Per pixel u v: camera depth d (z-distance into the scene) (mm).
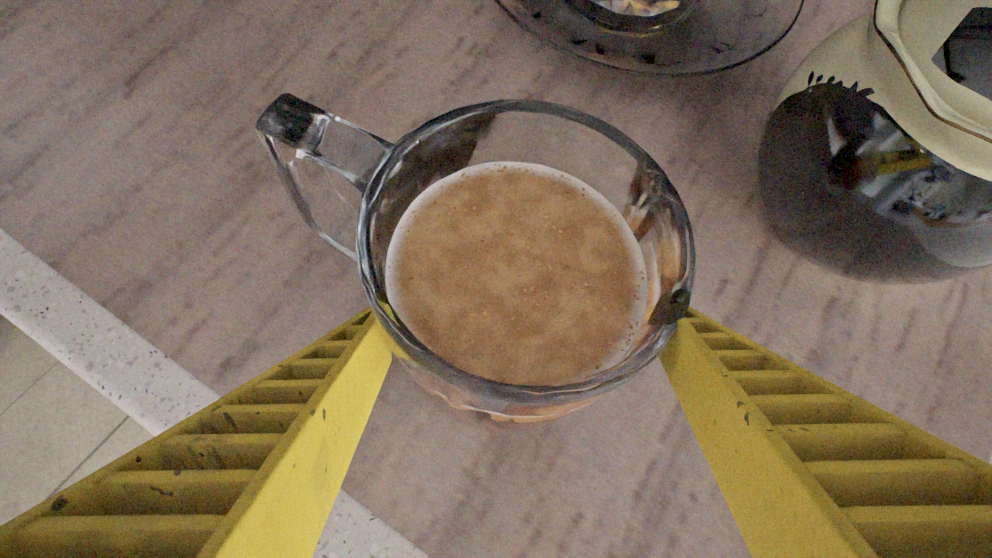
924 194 182
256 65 264
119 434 1032
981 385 235
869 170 189
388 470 200
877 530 69
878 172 187
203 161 241
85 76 253
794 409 97
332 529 192
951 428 226
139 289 217
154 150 241
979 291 253
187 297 217
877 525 69
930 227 187
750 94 286
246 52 266
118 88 252
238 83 259
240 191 237
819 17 314
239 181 239
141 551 72
